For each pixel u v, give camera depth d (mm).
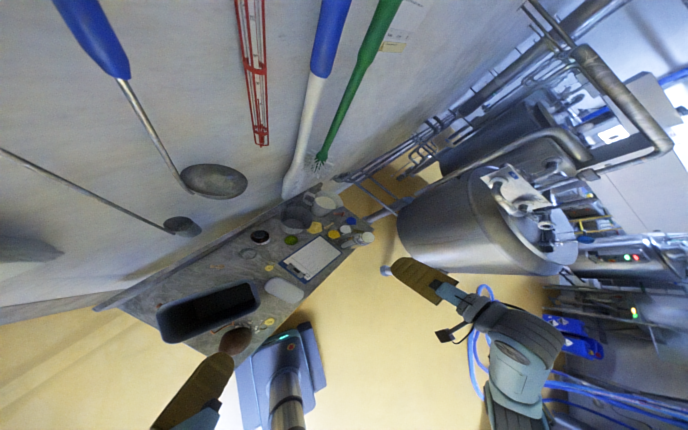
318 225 726
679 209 621
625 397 1753
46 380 839
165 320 413
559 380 2170
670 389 1931
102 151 206
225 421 1020
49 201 214
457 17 472
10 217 202
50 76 141
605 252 2284
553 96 2277
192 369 1044
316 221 815
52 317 913
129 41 151
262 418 929
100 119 181
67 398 844
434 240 1061
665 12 2143
